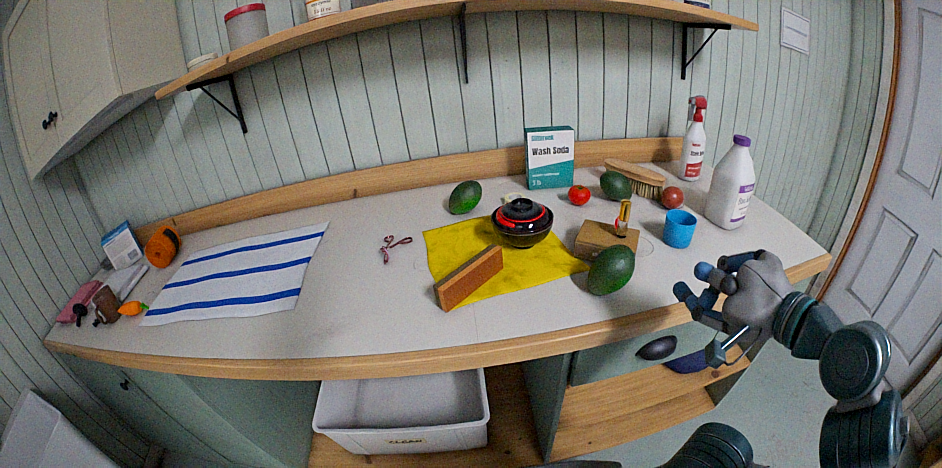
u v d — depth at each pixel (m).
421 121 0.899
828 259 0.492
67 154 0.534
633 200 0.802
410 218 0.834
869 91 0.695
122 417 0.729
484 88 0.865
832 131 0.992
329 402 0.985
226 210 0.942
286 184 0.948
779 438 0.818
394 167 0.949
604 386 0.863
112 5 0.293
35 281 0.427
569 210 0.787
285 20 0.672
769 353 1.180
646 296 0.515
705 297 0.352
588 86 0.881
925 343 0.458
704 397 1.017
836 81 0.832
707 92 0.899
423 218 0.826
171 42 0.565
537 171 0.870
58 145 0.389
